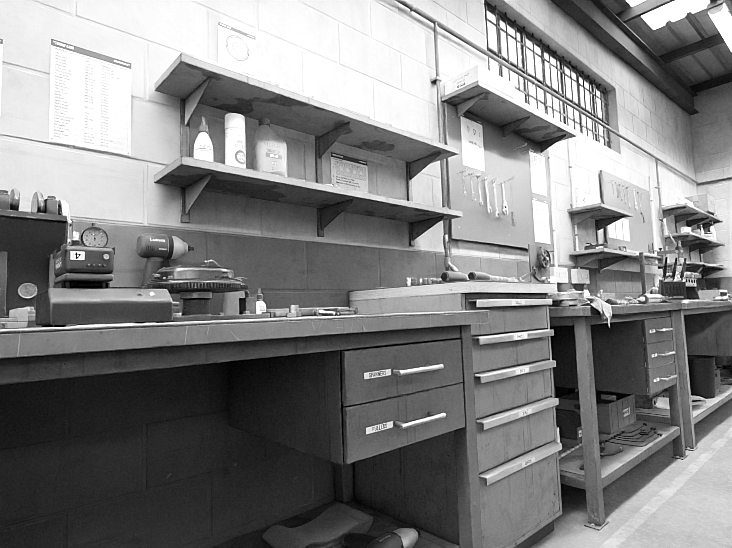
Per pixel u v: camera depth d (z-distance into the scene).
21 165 1.246
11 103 1.242
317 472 1.794
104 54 1.408
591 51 4.078
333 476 1.843
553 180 3.366
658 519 1.947
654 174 5.002
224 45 1.676
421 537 1.502
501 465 1.607
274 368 1.311
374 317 1.113
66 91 1.328
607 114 4.383
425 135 2.417
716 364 5.231
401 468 1.716
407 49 2.378
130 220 1.418
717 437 3.082
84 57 1.366
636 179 4.594
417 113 2.388
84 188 1.342
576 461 2.169
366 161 2.107
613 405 2.635
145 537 1.372
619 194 4.157
